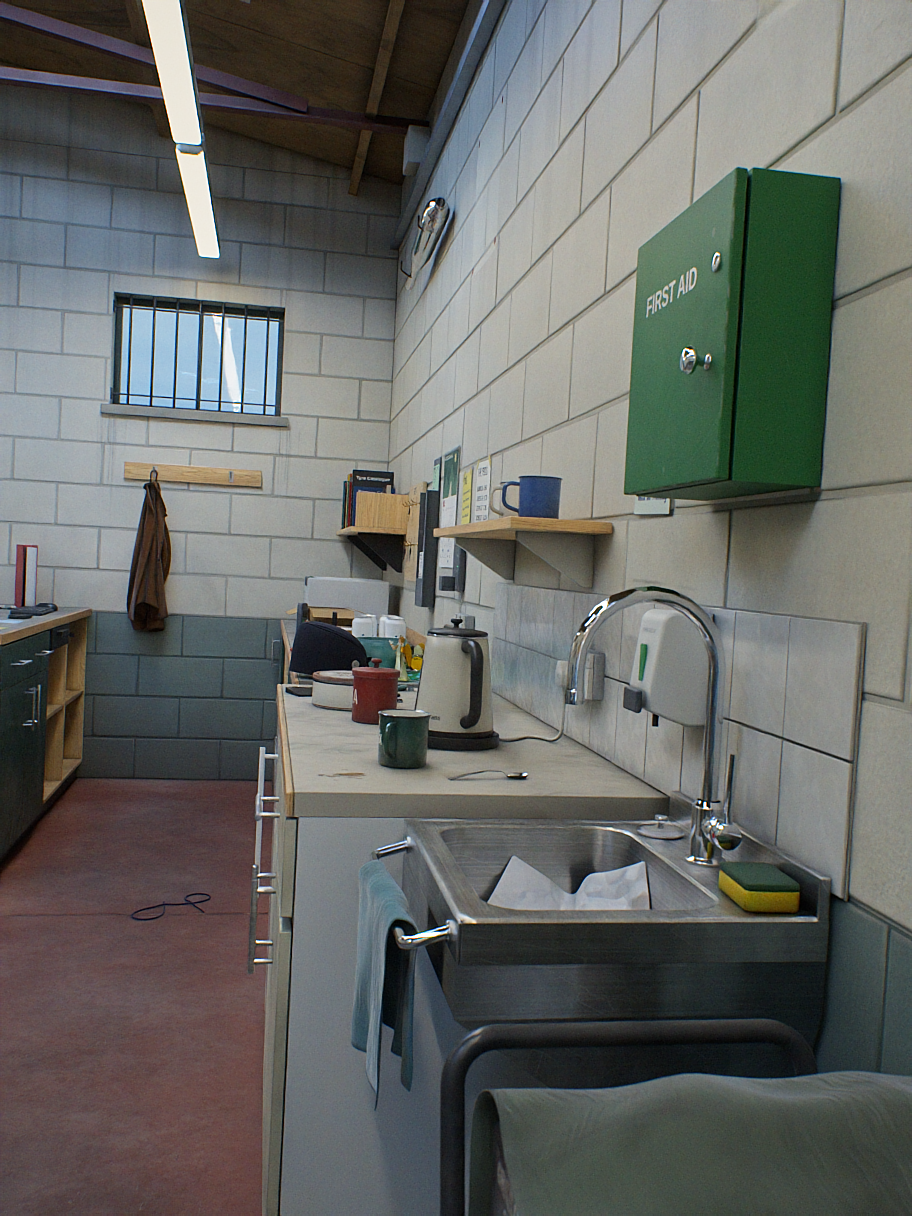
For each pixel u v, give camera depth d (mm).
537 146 2828
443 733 2041
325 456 6012
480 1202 802
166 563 5867
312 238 5939
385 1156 1657
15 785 4184
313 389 5982
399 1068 1653
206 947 3450
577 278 2391
